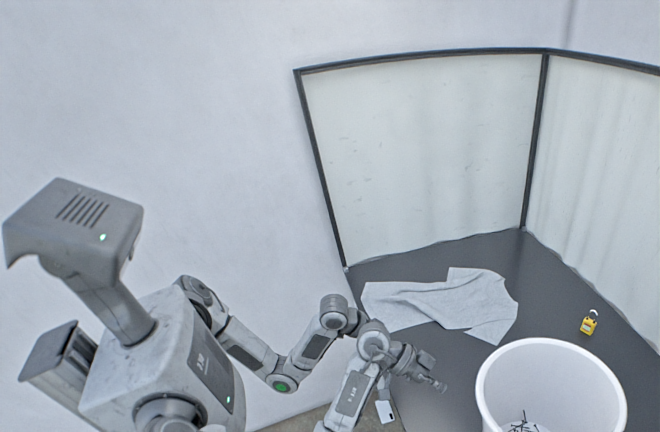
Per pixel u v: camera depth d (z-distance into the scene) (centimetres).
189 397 50.6
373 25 73.1
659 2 61.9
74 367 46.0
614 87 75.2
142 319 48.7
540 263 126.3
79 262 32.8
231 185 91.9
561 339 102.4
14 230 27.1
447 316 108.5
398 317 109.0
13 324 87.8
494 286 118.0
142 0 51.4
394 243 130.1
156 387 46.5
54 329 47.9
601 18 76.6
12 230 27.0
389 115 91.4
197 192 88.9
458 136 103.9
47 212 30.7
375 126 93.0
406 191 113.9
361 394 68.5
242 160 87.8
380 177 107.1
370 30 73.9
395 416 187.4
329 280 134.9
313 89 79.3
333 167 99.1
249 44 66.7
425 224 127.9
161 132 73.0
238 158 86.9
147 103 66.7
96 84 58.8
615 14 72.6
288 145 90.0
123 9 51.1
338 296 73.3
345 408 69.5
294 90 79.1
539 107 100.6
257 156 88.8
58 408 118.4
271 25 65.3
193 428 49.1
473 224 136.4
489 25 81.3
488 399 70.7
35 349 45.2
